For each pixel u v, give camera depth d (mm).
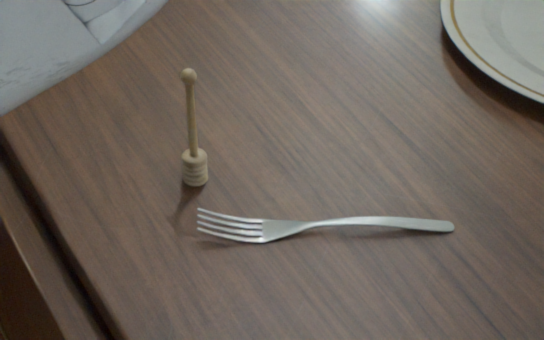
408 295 815
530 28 1051
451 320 795
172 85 1012
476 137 943
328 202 891
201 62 1036
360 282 827
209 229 874
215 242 864
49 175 929
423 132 950
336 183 907
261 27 1074
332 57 1034
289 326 798
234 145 947
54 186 918
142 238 870
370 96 989
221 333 796
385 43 1048
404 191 897
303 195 898
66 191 913
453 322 794
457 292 815
